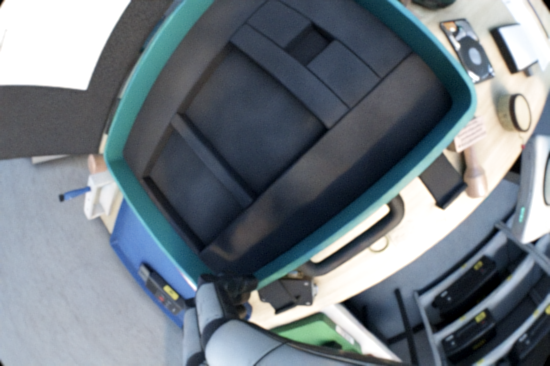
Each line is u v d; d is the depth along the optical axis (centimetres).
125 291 40.0
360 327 36.6
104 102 17.3
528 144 18.0
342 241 25.6
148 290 42.8
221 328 6.0
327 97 15.8
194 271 23.1
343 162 16.8
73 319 22.2
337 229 15.4
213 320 6.8
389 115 14.6
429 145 12.3
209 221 25.1
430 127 13.6
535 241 44.6
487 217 83.6
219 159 20.9
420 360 83.4
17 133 7.9
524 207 20.7
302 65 15.8
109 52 13.0
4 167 18.1
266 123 19.9
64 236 32.9
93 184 31.1
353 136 16.0
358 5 12.4
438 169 13.5
